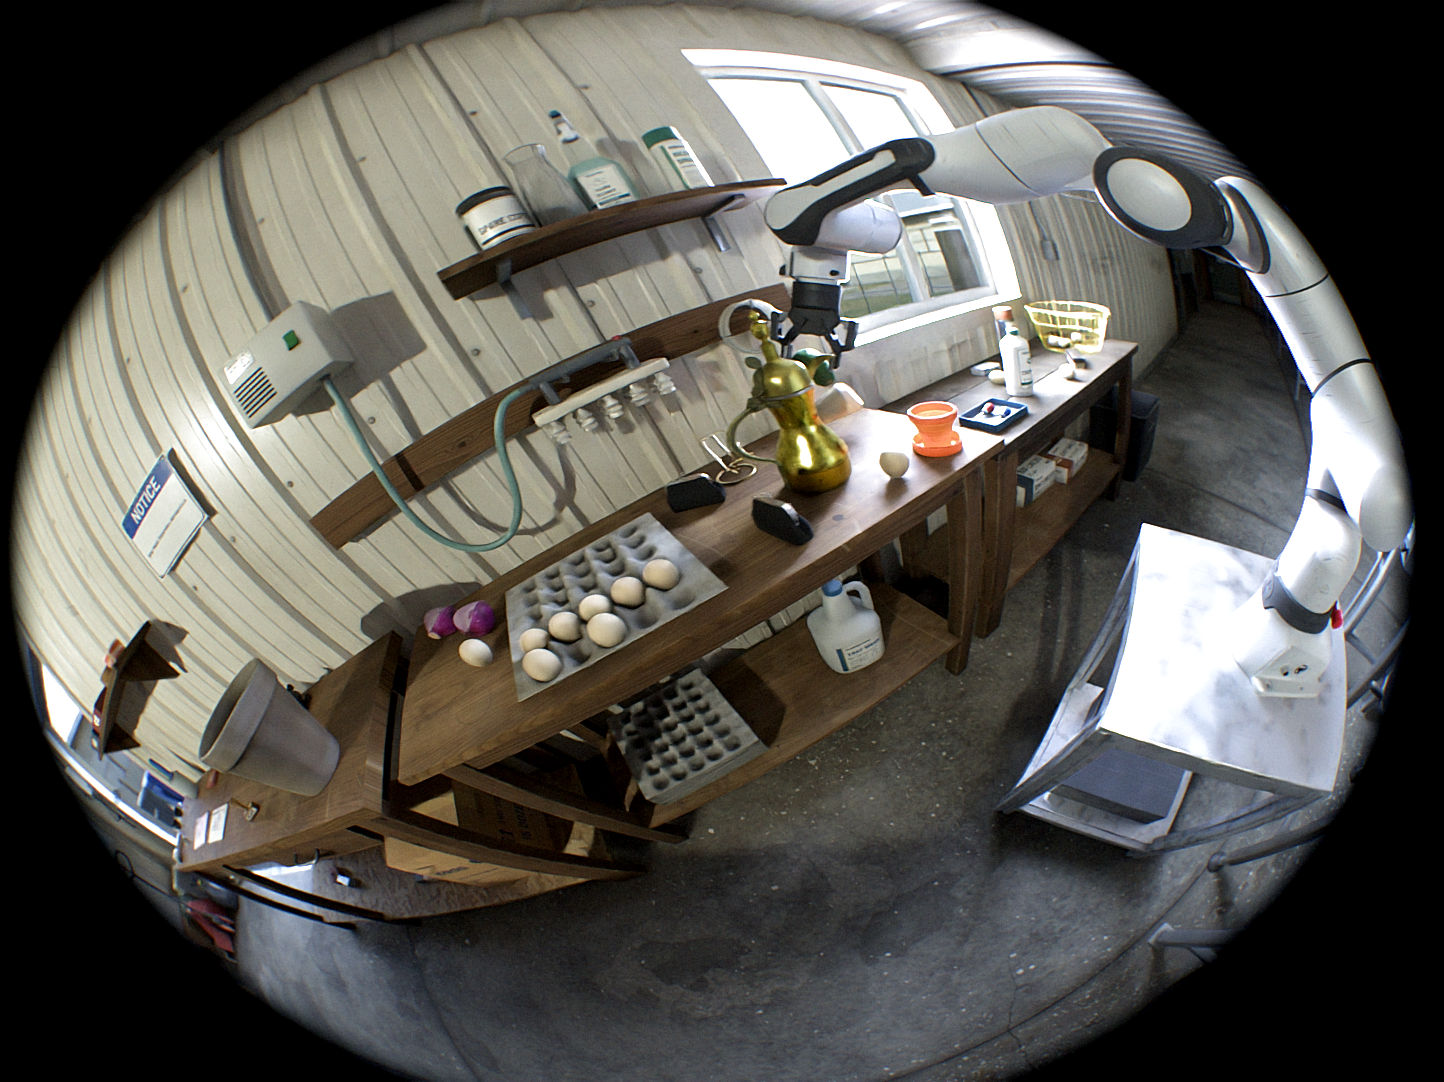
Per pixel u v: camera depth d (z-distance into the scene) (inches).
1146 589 14.95
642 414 30.49
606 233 20.08
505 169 16.13
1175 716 9.55
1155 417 46.24
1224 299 116.14
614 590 20.40
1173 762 8.81
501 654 22.93
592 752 48.68
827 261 18.27
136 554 13.09
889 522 21.25
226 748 9.78
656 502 31.86
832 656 38.18
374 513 24.27
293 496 21.65
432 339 21.27
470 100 9.78
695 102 15.79
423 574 29.58
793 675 42.40
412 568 28.93
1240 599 10.52
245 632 22.78
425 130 10.50
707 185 18.51
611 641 18.69
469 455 25.72
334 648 27.69
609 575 24.73
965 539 28.62
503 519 30.62
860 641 36.51
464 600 30.71
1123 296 53.75
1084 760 13.72
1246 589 10.52
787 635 47.24
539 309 23.91
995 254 36.98
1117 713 11.53
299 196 9.10
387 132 8.88
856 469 25.70
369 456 21.02
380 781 16.59
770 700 40.81
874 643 37.58
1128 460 50.36
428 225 16.66
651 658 18.97
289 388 15.01
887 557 52.84
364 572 27.02
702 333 28.04
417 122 9.45
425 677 23.74
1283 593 6.01
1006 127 4.42
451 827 19.82
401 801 29.25
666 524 28.44
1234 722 7.02
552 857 25.67
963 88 15.97
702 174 17.91
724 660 49.08
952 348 40.39
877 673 38.72
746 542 23.48
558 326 25.14
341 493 23.66
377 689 22.68
